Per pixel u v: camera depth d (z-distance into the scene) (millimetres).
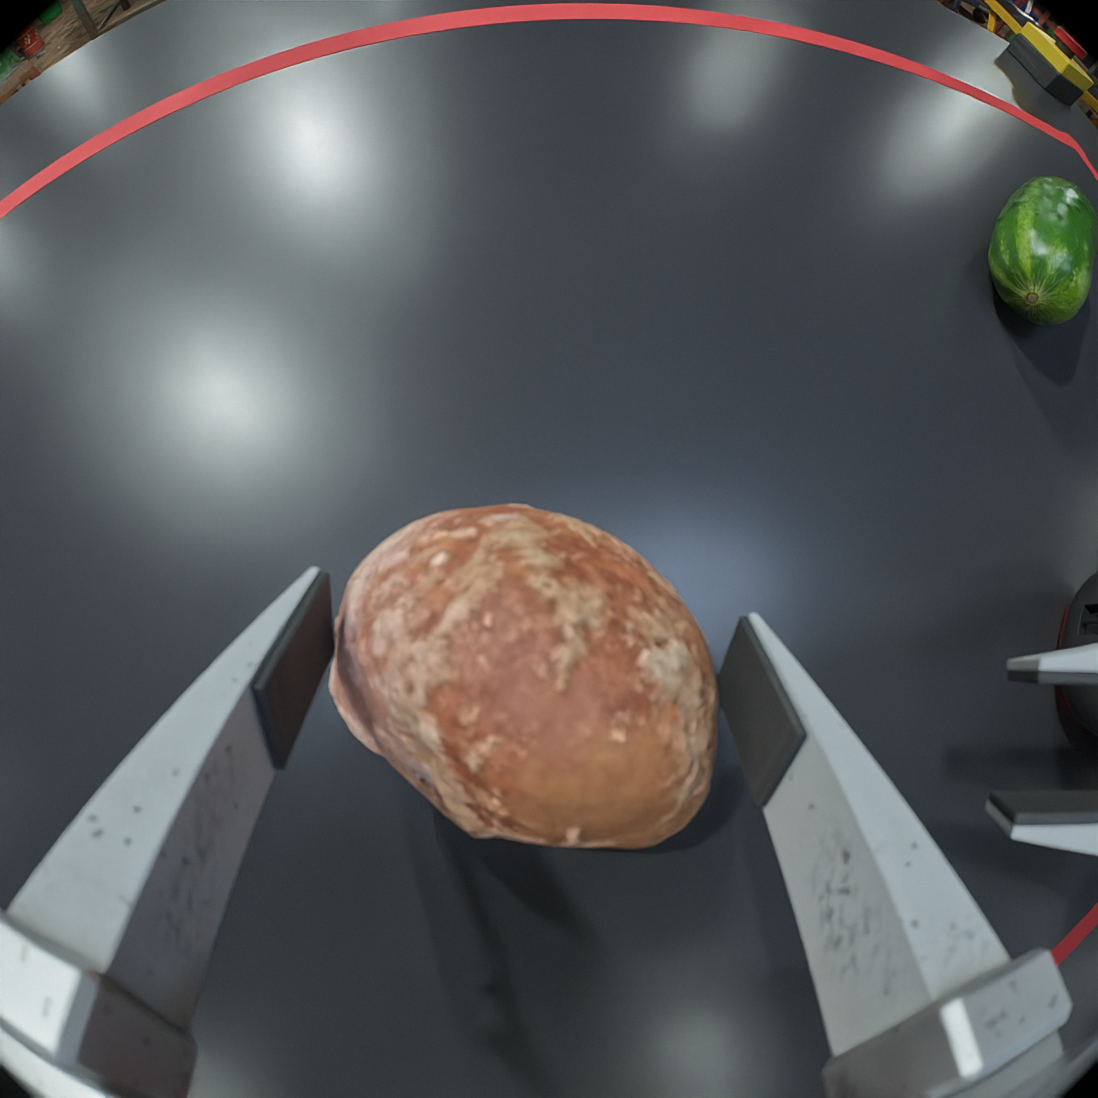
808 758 73
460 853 118
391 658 86
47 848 106
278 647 76
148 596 120
